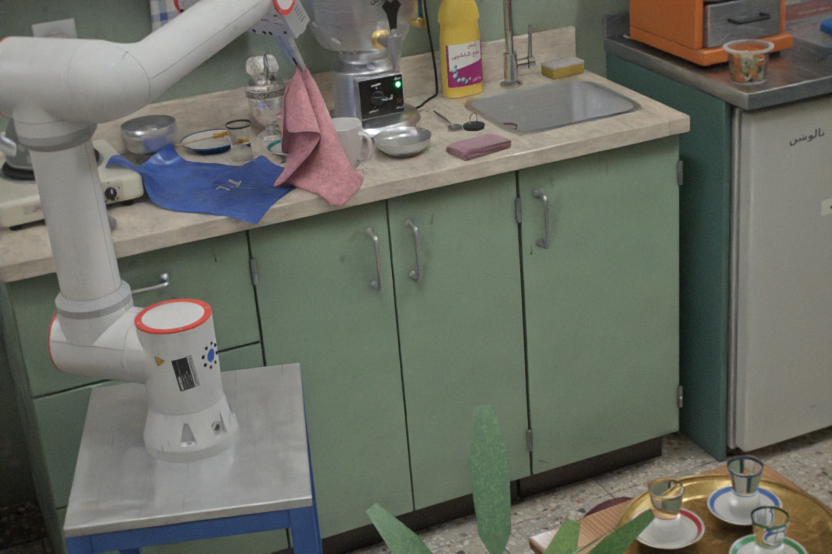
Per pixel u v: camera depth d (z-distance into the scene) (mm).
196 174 2753
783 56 3050
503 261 2861
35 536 3186
